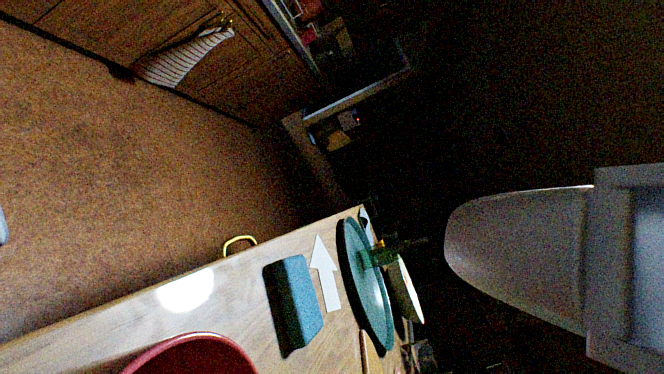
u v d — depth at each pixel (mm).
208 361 104
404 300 843
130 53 1199
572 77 1922
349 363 416
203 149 1726
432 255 5837
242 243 1728
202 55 1237
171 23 1131
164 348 76
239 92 1811
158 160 1350
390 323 726
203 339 90
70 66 1110
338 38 1898
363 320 535
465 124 4488
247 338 236
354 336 480
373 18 1955
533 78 2339
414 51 4220
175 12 1090
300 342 280
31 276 763
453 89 4375
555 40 1937
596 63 1694
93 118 1116
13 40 951
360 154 6322
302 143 4025
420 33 4208
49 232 838
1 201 765
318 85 2082
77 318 134
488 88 3206
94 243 942
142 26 1096
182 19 1132
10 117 858
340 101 4499
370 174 8794
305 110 5147
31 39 1008
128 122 1270
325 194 4131
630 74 1516
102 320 143
